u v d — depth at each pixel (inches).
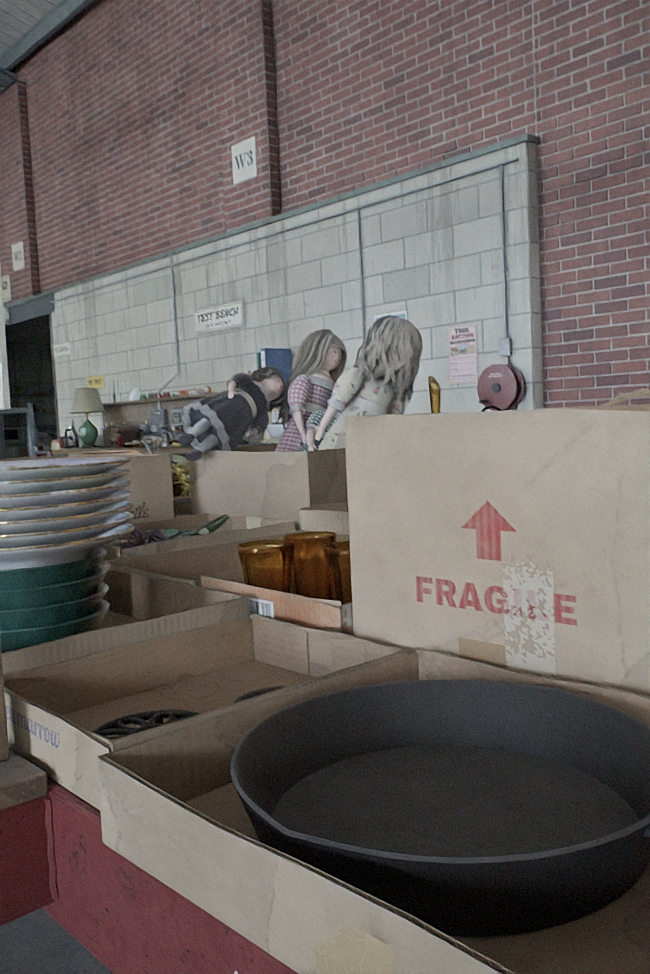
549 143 189.36
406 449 29.69
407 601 30.31
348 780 22.48
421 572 29.72
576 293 187.67
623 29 174.50
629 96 174.81
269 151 253.58
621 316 180.22
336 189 239.42
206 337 284.66
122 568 47.26
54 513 31.50
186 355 294.30
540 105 189.95
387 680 27.68
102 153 331.68
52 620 32.54
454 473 28.31
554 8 185.42
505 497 26.98
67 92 348.11
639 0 171.76
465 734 24.56
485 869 14.97
